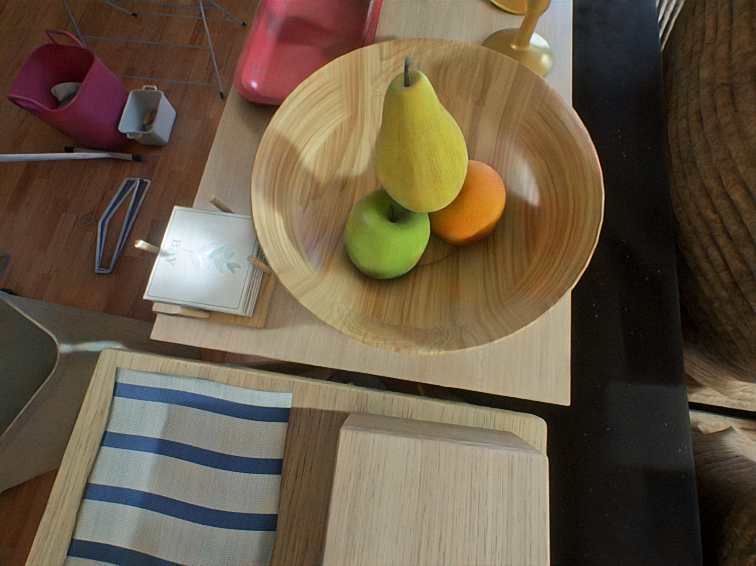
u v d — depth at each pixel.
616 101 0.402
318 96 0.271
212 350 1.062
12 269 1.158
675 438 0.306
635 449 0.303
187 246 0.282
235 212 0.325
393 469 0.234
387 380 1.021
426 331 0.239
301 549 0.284
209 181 0.335
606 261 0.354
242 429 0.310
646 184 0.375
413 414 0.309
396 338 0.219
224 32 1.409
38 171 1.259
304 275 0.246
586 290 0.355
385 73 0.283
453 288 0.274
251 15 1.429
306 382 0.320
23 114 1.331
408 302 0.268
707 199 0.335
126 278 1.135
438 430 0.272
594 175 0.232
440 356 0.283
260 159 0.244
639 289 0.343
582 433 0.320
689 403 0.719
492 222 0.251
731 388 0.507
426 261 0.301
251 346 0.291
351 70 0.272
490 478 0.230
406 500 0.228
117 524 0.293
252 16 1.428
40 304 0.677
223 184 0.334
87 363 0.635
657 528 0.287
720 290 0.333
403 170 0.191
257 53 0.358
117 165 1.254
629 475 0.298
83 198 1.222
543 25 0.373
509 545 0.220
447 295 0.271
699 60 0.368
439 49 0.269
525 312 0.217
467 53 0.267
